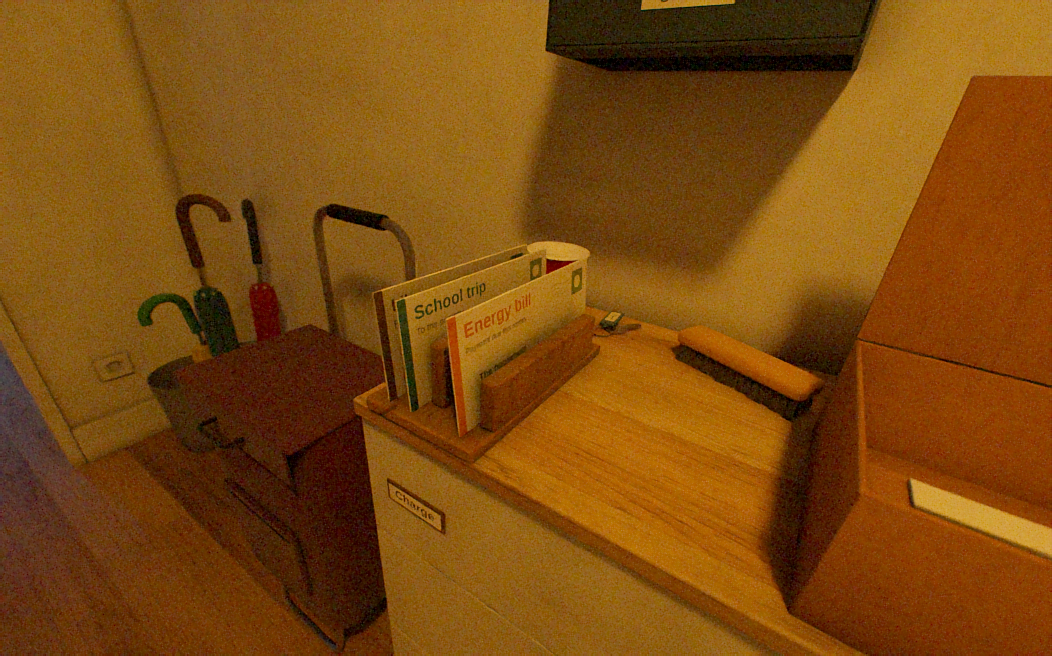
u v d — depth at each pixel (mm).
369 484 721
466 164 714
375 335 1035
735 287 555
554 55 574
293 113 907
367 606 825
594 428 391
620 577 304
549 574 349
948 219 320
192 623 950
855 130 439
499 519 359
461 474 366
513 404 368
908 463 369
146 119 1221
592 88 563
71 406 1279
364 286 989
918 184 428
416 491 419
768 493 332
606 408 420
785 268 517
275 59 878
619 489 327
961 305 324
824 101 444
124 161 1210
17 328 1138
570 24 406
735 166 507
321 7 763
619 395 442
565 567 334
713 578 266
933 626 206
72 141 1117
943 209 320
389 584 541
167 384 1407
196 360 1069
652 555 278
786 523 307
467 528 392
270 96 929
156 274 1351
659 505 315
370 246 926
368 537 763
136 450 1405
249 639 929
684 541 289
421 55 686
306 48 819
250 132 1017
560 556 333
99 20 1091
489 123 664
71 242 1172
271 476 669
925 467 364
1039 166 292
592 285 667
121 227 1248
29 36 1009
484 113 662
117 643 907
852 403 285
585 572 323
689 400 442
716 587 261
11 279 1103
